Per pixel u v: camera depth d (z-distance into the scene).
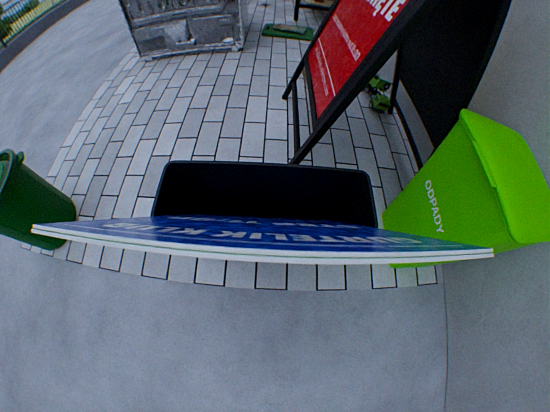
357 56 0.410
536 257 0.293
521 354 0.265
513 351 0.292
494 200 0.259
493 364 0.340
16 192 0.405
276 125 0.910
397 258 0.131
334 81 0.506
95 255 0.653
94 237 0.131
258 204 0.648
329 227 0.346
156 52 1.106
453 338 0.533
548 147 0.256
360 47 0.399
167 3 0.824
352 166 0.835
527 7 0.182
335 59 0.511
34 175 0.501
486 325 0.412
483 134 0.282
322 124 0.532
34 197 0.480
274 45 1.240
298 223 0.417
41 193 0.516
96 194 0.754
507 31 0.281
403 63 0.669
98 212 0.722
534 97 0.269
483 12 0.202
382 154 0.871
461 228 0.345
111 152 0.843
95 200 0.743
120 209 0.731
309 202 0.620
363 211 0.475
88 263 0.639
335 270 0.669
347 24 0.459
